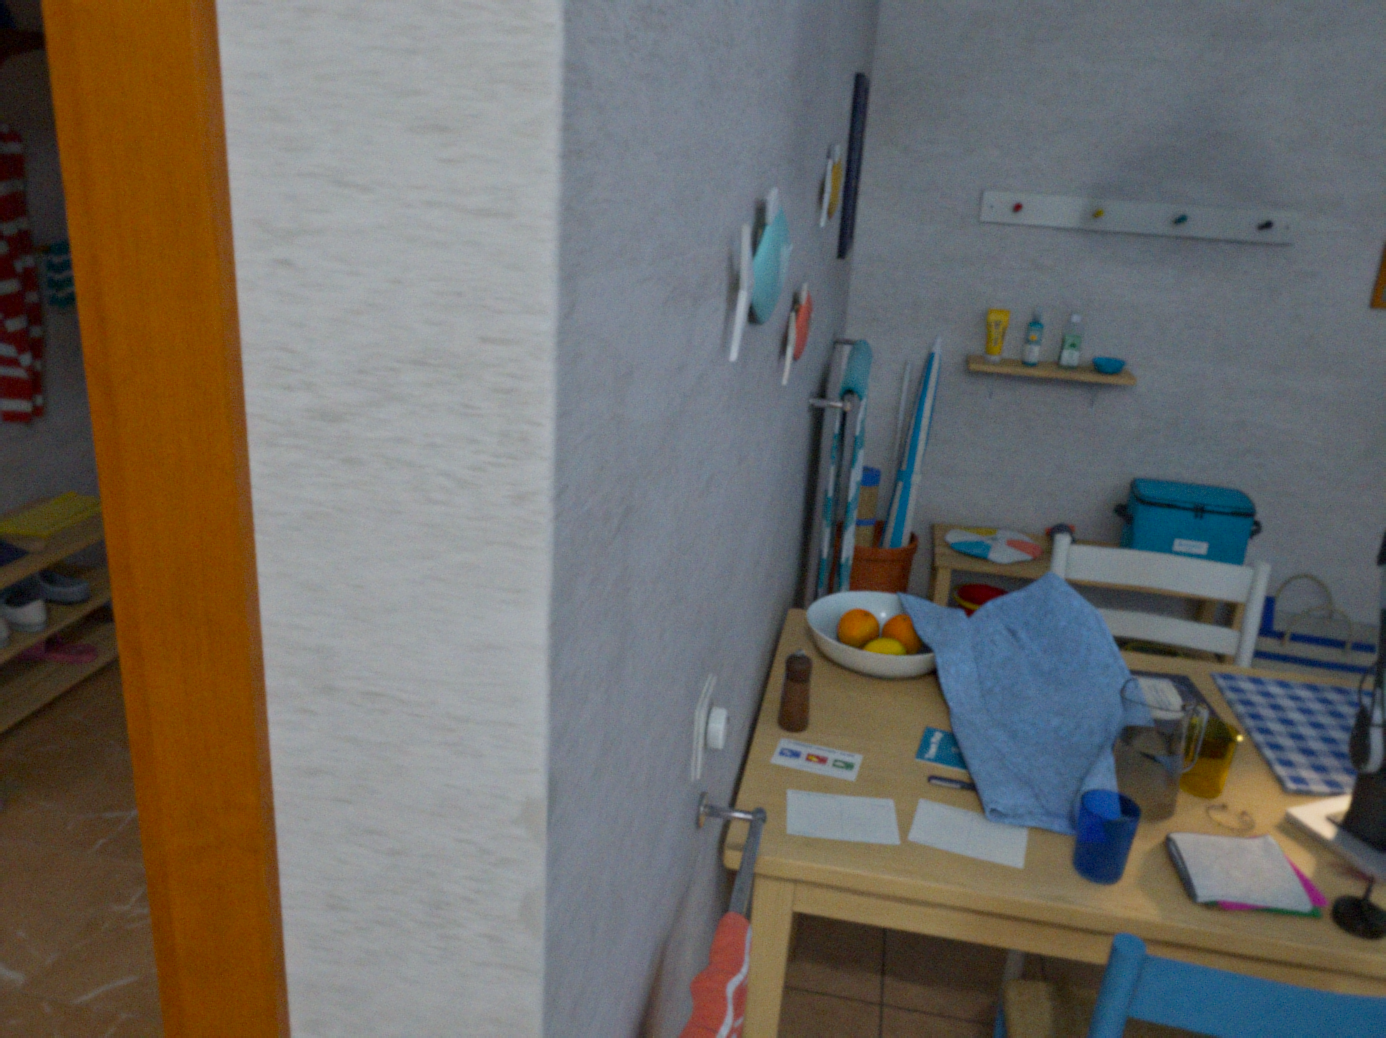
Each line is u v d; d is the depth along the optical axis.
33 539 2.973
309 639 0.576
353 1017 0.652
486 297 0.502
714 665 1.217
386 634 0.566
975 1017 2.222
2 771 2.816
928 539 3.707
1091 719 1.757
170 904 0.630
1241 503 3.232
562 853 0.629
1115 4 3.126
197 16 0.472
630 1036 0.945
